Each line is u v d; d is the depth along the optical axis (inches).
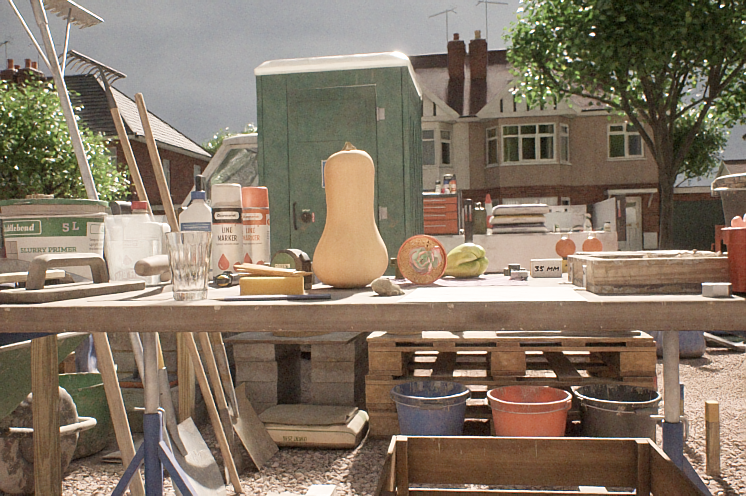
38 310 36.94
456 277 53.52
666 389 56.29
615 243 290.38
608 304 32.32
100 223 60.11
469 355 139.13
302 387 158.25
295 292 40.25
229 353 138.55
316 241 193.18
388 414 114.54
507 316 33.06
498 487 92.24
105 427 112.80
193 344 92.28
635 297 33.64
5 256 548.68
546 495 51.27
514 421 96.75
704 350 184.60
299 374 143.65
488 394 101.49
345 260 43.62
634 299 32.58
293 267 45.19
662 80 566.31
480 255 52.58
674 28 502.08
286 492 91.54
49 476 72.04
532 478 51.38
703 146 1679.74
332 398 125.84
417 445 52.39
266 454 106.22
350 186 44.54
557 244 222.59
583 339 109.42
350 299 36.46
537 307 32.83
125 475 63.85
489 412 112.88
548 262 53.20
